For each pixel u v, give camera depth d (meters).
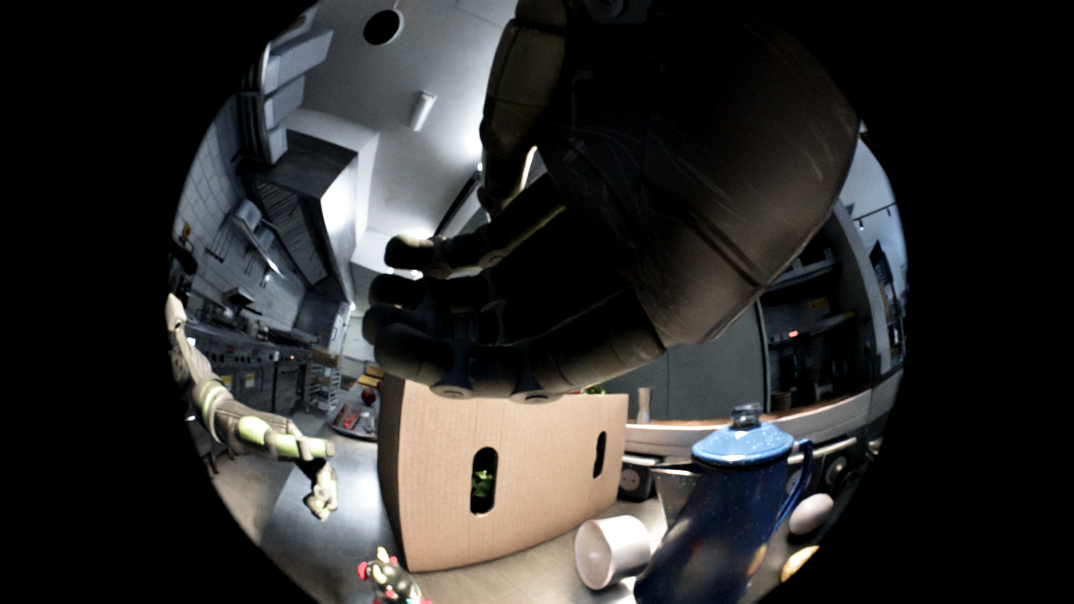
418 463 0.140
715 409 0.875
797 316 0.859
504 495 0.180
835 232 0.407
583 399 0.296
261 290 1.134
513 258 0.075
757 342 0.796
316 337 2.353
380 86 0.743
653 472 0.137
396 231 2.395
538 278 0.074
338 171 0.894
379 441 0.271
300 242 1.593
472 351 0.051
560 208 0.075
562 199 0.064
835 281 0.525
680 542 0.078
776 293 0.987
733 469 0.084
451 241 0.085
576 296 0.054
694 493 0.104
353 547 0.067
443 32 0.497
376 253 2.350
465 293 0.079
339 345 3.326
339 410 0.474
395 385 0.200
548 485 0.220
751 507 0.053
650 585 0.058
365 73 0.593
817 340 0.660
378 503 0.179
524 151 0.063
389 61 0.582
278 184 0.577
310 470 0.086
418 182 1.683
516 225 0.080
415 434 0.148
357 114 0.890
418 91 0.871
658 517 0.216
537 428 0.233
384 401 0.272
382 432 0.244
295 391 1.421
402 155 1.376
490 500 0.192
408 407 0.152
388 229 2.351
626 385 1.392
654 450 0.360
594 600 0.064
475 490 0.175
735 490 0.073
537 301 0.060
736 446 0.098
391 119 1.033
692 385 1.041
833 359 0.458
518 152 0.062
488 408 0.201
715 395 0.907
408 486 0.126
